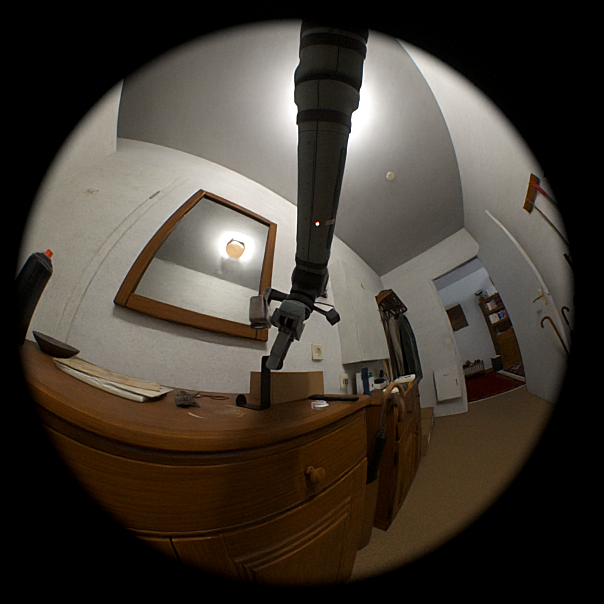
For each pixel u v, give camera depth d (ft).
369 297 3.767
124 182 0.895
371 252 6.407
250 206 2.845
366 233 5.414
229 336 1.580
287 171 3.324
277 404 0.926
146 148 1.266
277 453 0.445
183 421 0.363
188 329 1.302
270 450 0.436
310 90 0.169
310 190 0.537
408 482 0.864
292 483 0.382
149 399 0.441
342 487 0.473
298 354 2.097
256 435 0.425
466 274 6.978
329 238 0.755
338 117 0.248
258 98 1.292
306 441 0.544
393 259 6.712
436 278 5.224
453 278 7.693
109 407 0.174
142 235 1.167
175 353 1.120
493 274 2.431
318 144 0.358
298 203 0.640
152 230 1.283
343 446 0.643
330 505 0.363
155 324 1.074
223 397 0.992
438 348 4.468
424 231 4.739
